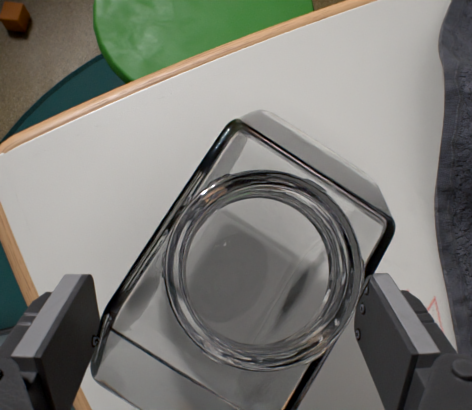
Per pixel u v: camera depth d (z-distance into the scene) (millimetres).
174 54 457
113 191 210
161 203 212
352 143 227
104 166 211
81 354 104
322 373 207
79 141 212
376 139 229
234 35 468
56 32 761
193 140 218
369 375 209
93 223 206
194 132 219
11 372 74
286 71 230
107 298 202
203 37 463
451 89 213
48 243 202
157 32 459
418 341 87
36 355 81
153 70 451
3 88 733
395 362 92
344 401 206
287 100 227
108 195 209
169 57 455
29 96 736
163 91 221
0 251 685
